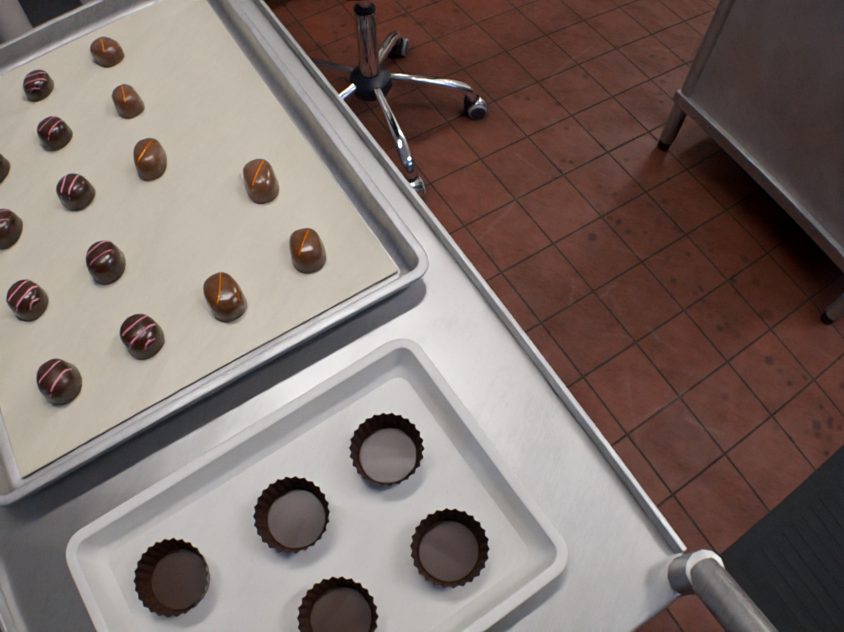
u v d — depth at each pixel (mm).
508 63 1760
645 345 1371
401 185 488
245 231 469
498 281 1438
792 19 1093
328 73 1733
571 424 411
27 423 399
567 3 1895
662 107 1697
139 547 368
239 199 482
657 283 1442
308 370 426
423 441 402
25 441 393
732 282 1447
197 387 393
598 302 1417
